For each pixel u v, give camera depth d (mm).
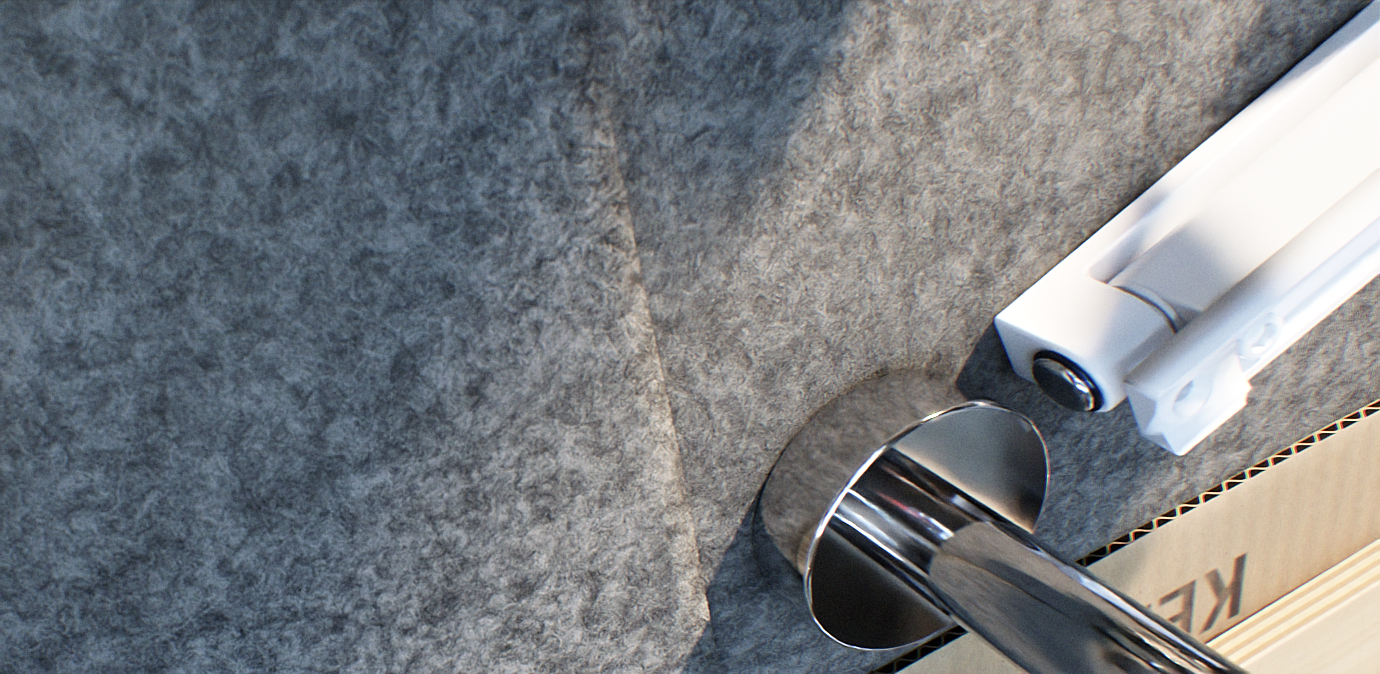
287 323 211
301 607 241
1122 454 311
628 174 224
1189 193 264
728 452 266
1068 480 309
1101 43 245
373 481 233
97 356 202
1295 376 318
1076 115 252
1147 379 239
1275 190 250
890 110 236
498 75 201
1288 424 327
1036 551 242
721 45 218
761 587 291
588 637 272
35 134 182
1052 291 266
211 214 197
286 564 235
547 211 217
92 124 184
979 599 244
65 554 219
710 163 229
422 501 238
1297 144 253
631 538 261
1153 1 244
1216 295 243
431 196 208
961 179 250
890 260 255
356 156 200
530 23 199
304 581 238
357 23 190
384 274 212
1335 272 246
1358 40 258
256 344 211
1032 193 259
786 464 269
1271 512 338
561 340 231
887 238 252
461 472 238
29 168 184
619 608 271
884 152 241
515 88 203
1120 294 255
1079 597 229
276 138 194
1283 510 339
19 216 187
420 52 195
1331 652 361
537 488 246
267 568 234
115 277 197
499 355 228
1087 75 248
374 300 214
